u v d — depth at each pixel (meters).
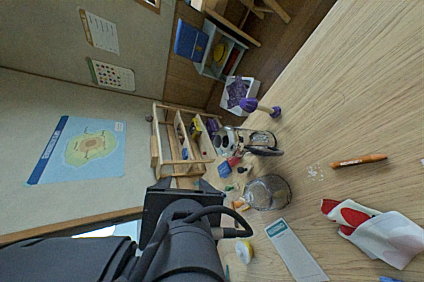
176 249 0.082
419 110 0.220
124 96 1.769
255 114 0.512
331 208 0.307
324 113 0.322
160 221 0.128
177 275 0.069
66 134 1.131
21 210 0.765
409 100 0.227
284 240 0.406
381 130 0.250
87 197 0.913
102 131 1.289
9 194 0.787
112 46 1.400
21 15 1.122
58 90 1.395
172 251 0.081
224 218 0.691
